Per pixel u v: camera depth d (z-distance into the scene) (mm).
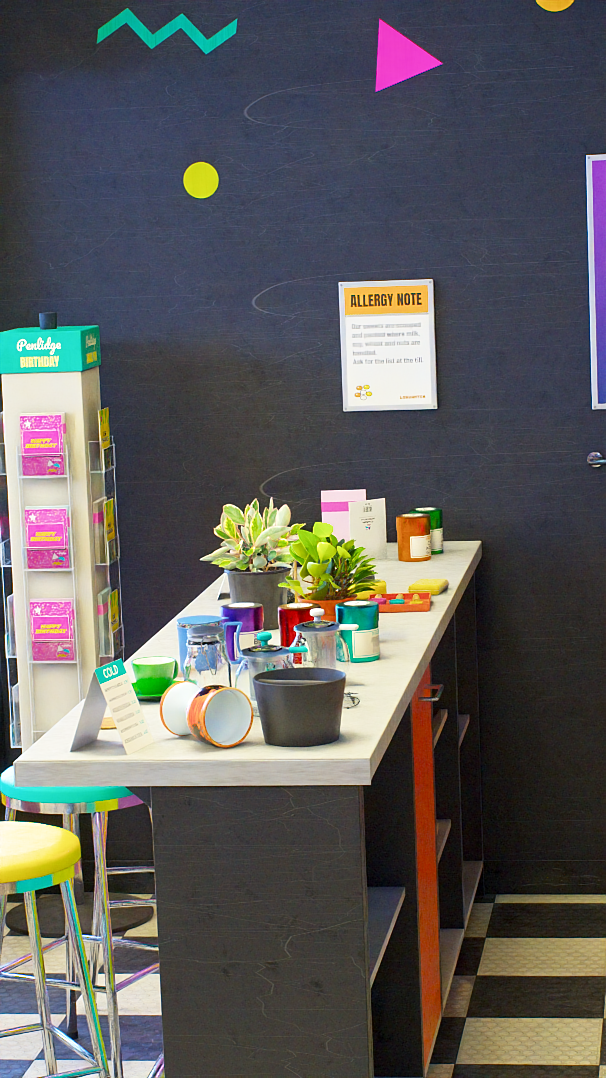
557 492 6451
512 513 6474
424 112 6365
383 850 4949
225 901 4160
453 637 5889
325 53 6379
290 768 4108
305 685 4157
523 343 6411
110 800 5159
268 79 6407
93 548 6350
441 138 6368
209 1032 4195
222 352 6519
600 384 6384
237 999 4181
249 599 5282
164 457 6578
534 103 6325
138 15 6430
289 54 6391
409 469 6495
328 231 6439
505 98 6333
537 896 6576
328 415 6504
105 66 6459
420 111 6366
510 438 6448
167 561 6615
